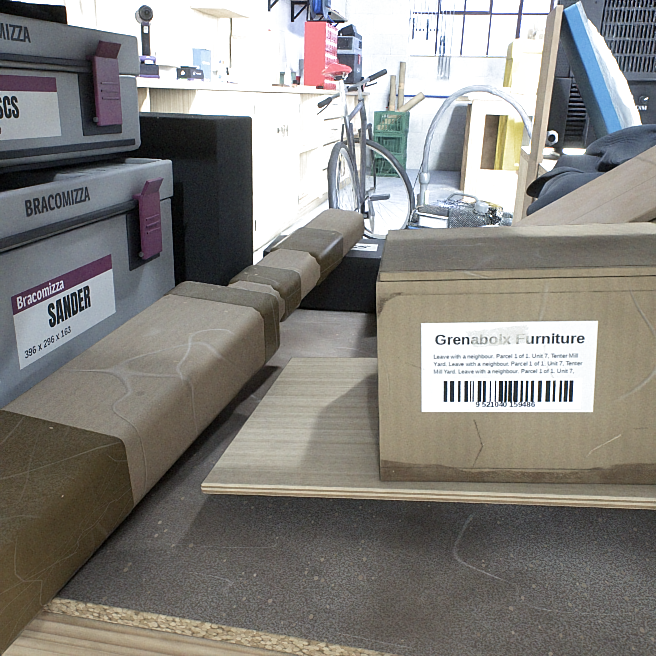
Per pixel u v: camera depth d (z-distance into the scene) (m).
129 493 0.359
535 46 5.053
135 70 0.645
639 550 0.366
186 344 0.439
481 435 0.340
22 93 0.502
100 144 0.601
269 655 0.305
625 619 0.317
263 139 3.693
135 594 0.323
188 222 0.723
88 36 0.570
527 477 0.342
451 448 0.343
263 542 0.362
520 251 0.381
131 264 0.587
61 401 0.378
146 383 0.395
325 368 0.551
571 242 0.411
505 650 0.297
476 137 4.443
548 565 0.352
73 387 0.391
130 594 0.322
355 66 6.696
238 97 3.229
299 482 0.354
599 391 0.328
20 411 0.369
